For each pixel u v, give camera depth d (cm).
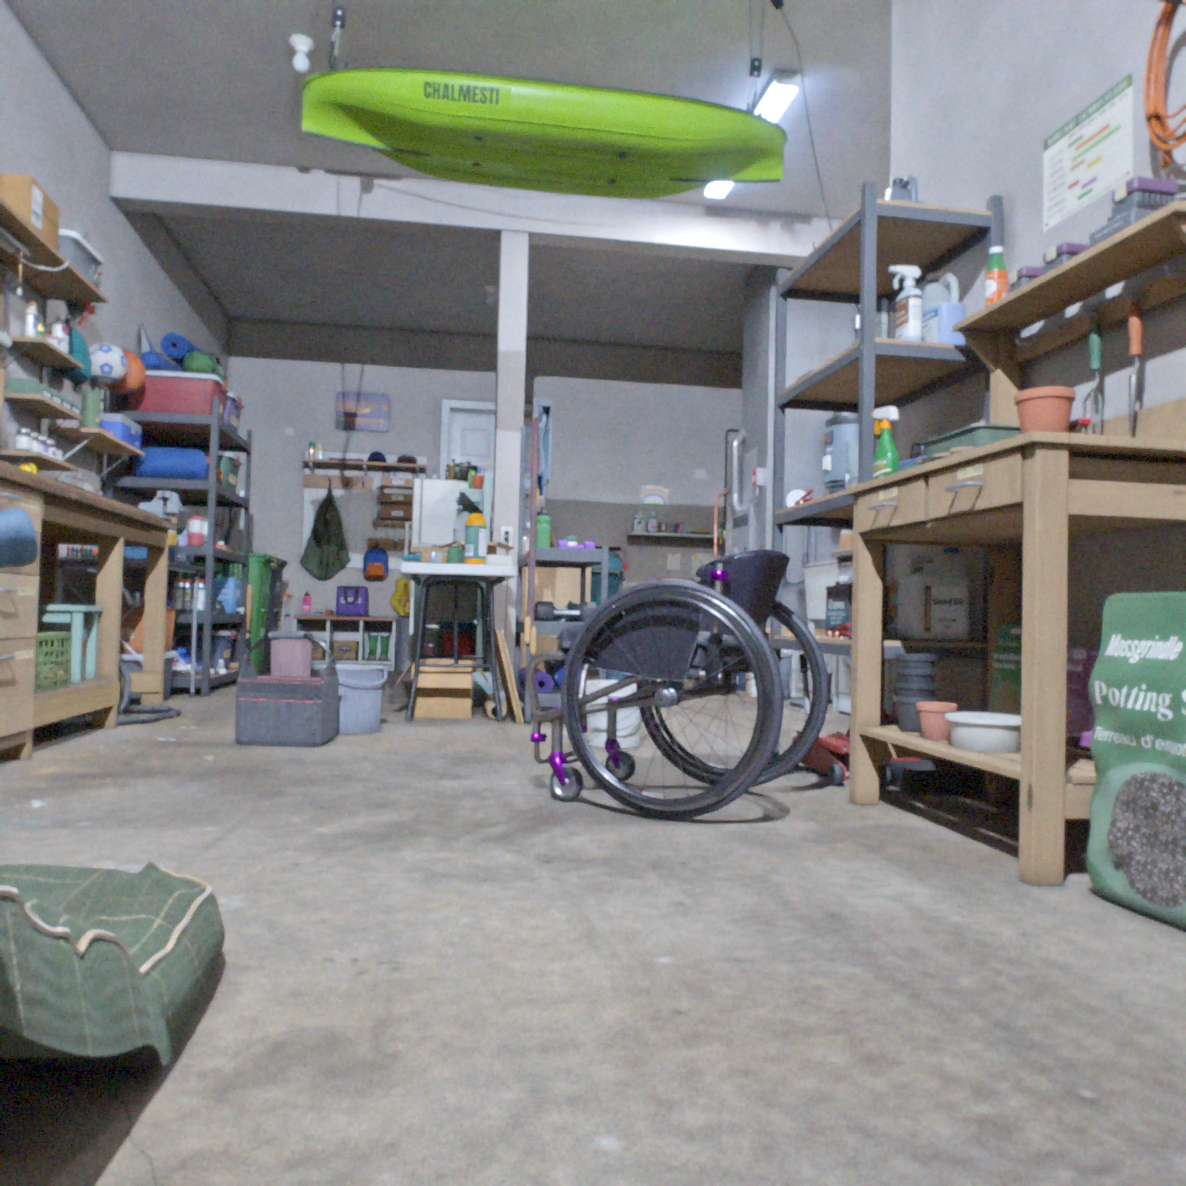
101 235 521.3
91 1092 97.7
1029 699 187.5
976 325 271.5
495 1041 112.4
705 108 337.2
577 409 883.2
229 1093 98.5
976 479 207.1
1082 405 239.3
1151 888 163.3
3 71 400.0
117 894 118.0
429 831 220.1
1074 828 239.1
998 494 198.7
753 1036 115.4
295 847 202.0
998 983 134.1
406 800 255.7
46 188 447.8
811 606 581.5
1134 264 222.4
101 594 386.4
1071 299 247.6
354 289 754.7
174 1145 88.5
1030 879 185.3
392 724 427.2
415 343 860.5
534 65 439.8
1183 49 219.4
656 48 424.2
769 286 647.9
